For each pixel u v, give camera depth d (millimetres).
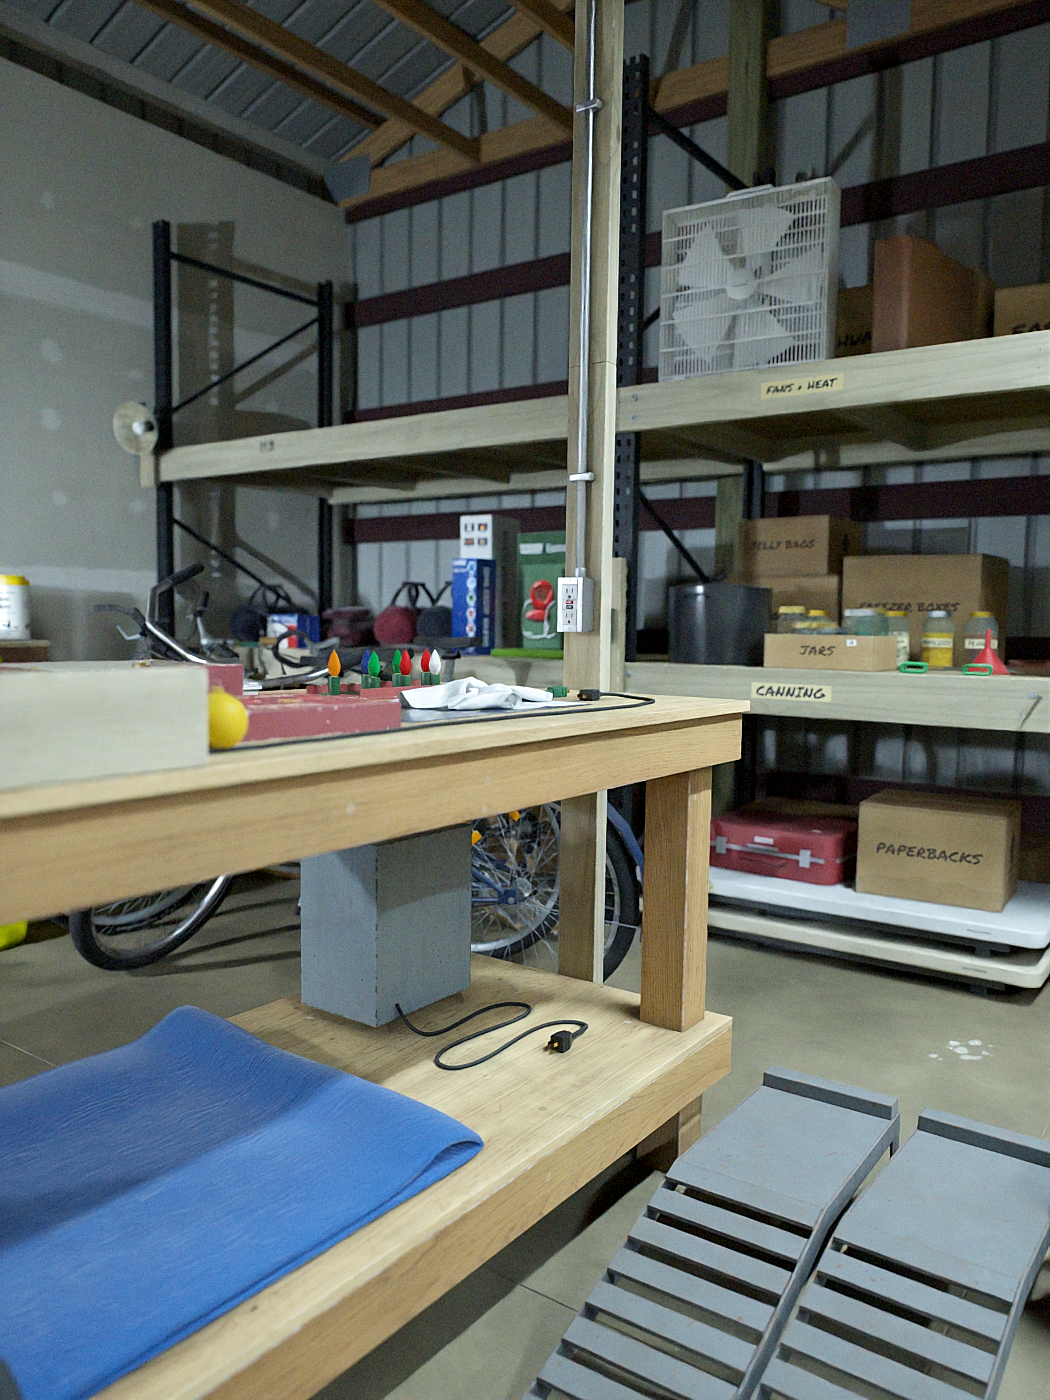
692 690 3241
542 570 3962
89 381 4579
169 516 4799
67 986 2840
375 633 4466
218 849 986
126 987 2840
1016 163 3774
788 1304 1400
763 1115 1797
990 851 2932
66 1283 1104
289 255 5425
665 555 4735
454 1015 1950
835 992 2885
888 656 3060
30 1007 2684
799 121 4264
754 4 4214
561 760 1445
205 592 3924
